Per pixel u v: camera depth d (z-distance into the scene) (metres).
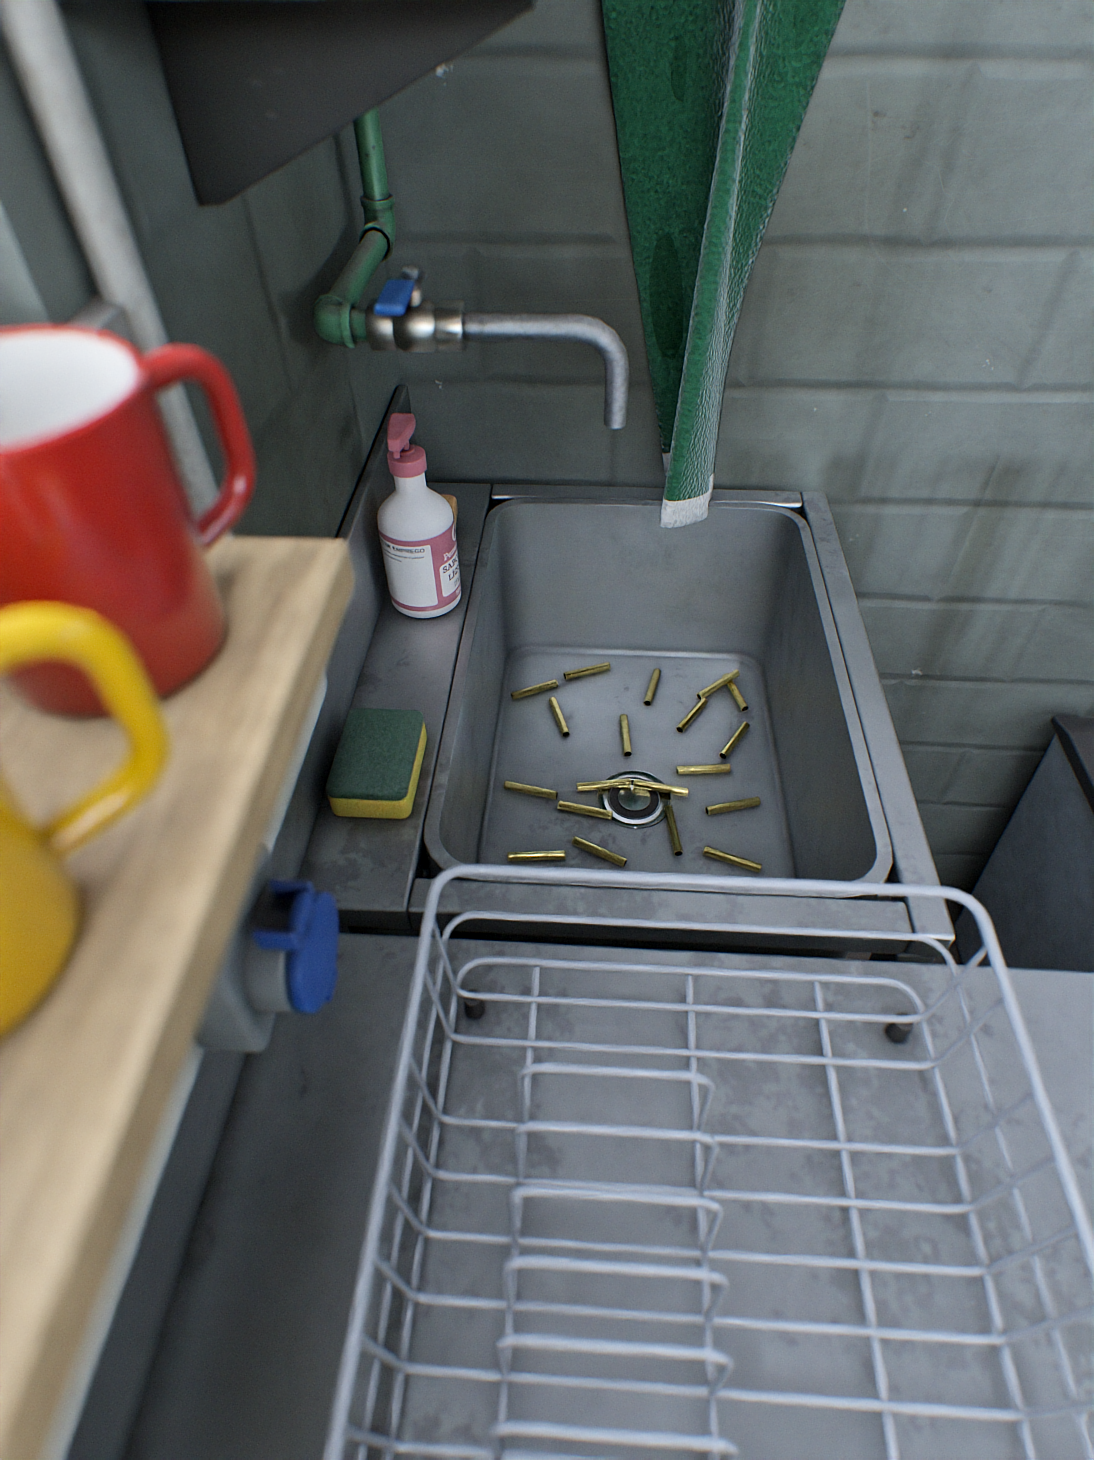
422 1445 0.403
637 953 0.602
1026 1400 0.430
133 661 0.198
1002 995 0.448
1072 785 1.197
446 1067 0.524
